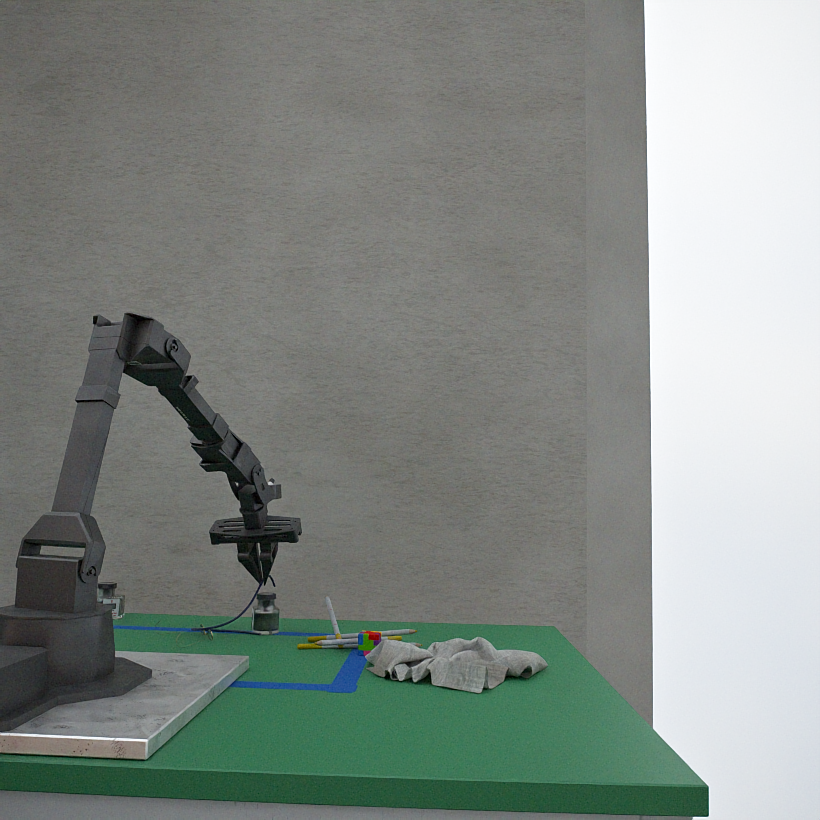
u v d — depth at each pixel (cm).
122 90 184.7
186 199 181.3
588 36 185.6
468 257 179.2
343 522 172.1
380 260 179.2
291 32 186.2
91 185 181.9
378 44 185.7
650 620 169.2
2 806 64.9
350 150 182.5
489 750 70.9
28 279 179.2
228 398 175.6
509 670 100.3
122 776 64.0
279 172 181.9
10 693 69.1
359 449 174.0
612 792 63.0
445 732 76.1
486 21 186.3
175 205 181.1
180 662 96.5
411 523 172.0
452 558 171.0
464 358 176.4
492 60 185.0
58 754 65.5
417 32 186.0
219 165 182.2
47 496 173.1
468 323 177.3
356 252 179.5
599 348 176.5
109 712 73.4
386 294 178.3
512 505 172.3
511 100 183.8
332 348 176.8
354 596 170.2
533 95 183.9
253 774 63.8
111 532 172.1
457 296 178.1
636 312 177.4
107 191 181.6
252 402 175.4
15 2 187.7
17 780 64.2
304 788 63.6
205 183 181.7
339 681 96.3
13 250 180.1
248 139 183.0
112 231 180.5
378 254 179.4
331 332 177.3
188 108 184.0
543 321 177.3
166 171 182.1
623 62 184.8
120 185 181.8
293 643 121.0
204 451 116.4
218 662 97.2
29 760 64.5
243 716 79.8
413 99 183.9
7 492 173.3
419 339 176.9
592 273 178.6
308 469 173.5
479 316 177.5
